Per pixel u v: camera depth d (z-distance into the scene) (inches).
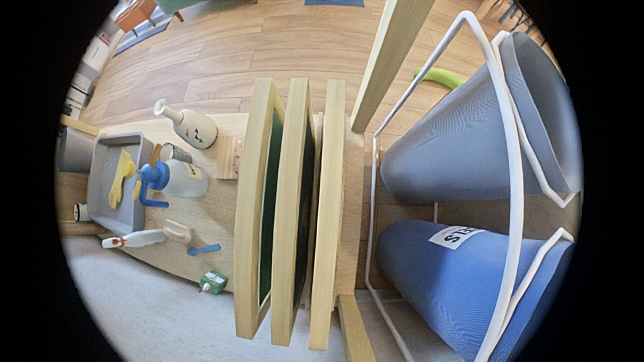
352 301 20.01
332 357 13.76
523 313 4.00
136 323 10.68
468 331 6.89
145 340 9.22
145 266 23.99
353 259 22.56
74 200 21.80
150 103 35.30
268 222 13.31
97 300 9.55
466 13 6.64
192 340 12.36
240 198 10.40
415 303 14.65
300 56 35.06
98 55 33.58
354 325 15.04
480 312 6.77
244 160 10.66
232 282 22.47
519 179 5.19
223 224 23.48
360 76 34.11
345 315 16.88
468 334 6.77
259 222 11.30
